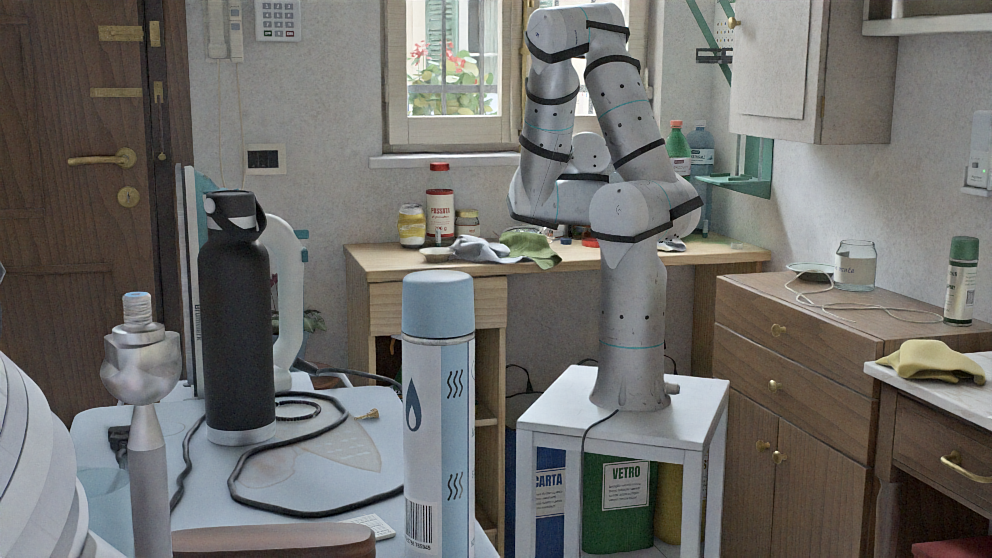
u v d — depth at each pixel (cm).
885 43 221.7
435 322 79.3
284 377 133.8
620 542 285.4
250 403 111.2
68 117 255.7
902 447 174.9
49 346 265.1
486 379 274.8
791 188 265.3
